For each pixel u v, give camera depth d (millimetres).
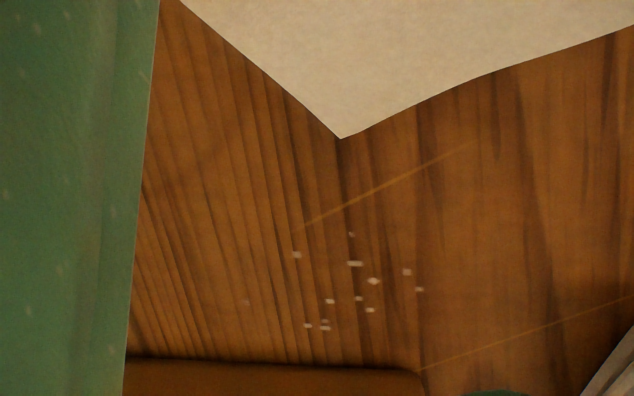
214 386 214
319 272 196
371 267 193
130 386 216
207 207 188
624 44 153
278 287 201
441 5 133
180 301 207
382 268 193
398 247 189
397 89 143
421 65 140
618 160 169
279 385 212
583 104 162
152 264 200
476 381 214
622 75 157
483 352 207
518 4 131
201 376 215
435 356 209
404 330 205
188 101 171
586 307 194
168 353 220
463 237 185
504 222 181
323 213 185
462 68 139
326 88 145
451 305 198
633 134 164
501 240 185
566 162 170
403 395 208
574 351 203
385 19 136
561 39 133
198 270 200
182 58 165
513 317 198
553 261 187
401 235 187
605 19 129
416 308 200
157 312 210
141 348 220
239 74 166
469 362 210
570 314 196
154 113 174
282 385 212
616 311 194
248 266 197
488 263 189
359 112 148
